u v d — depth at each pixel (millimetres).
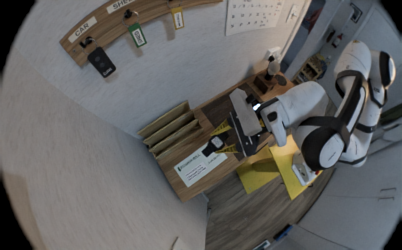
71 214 61
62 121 121
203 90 536
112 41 155
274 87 663
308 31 933
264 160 1039
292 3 262
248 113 201
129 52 204
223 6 219
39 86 58
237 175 1245
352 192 547
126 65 225
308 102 209
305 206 1055
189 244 278
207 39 304
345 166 947
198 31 264
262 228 1015
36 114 53
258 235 985
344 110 135
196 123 536
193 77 422
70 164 110
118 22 125
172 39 245
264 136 562
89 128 209
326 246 342
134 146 431
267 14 292
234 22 281
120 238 114
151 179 401
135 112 377
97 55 130
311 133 188
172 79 368
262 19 309
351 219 326
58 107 114
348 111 129
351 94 124
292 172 542
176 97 461
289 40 519
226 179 1233
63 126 121
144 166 415
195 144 555
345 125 133
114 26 126
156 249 161
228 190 1193
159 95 391
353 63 122
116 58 192
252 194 1168
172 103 477
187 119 540
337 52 989
